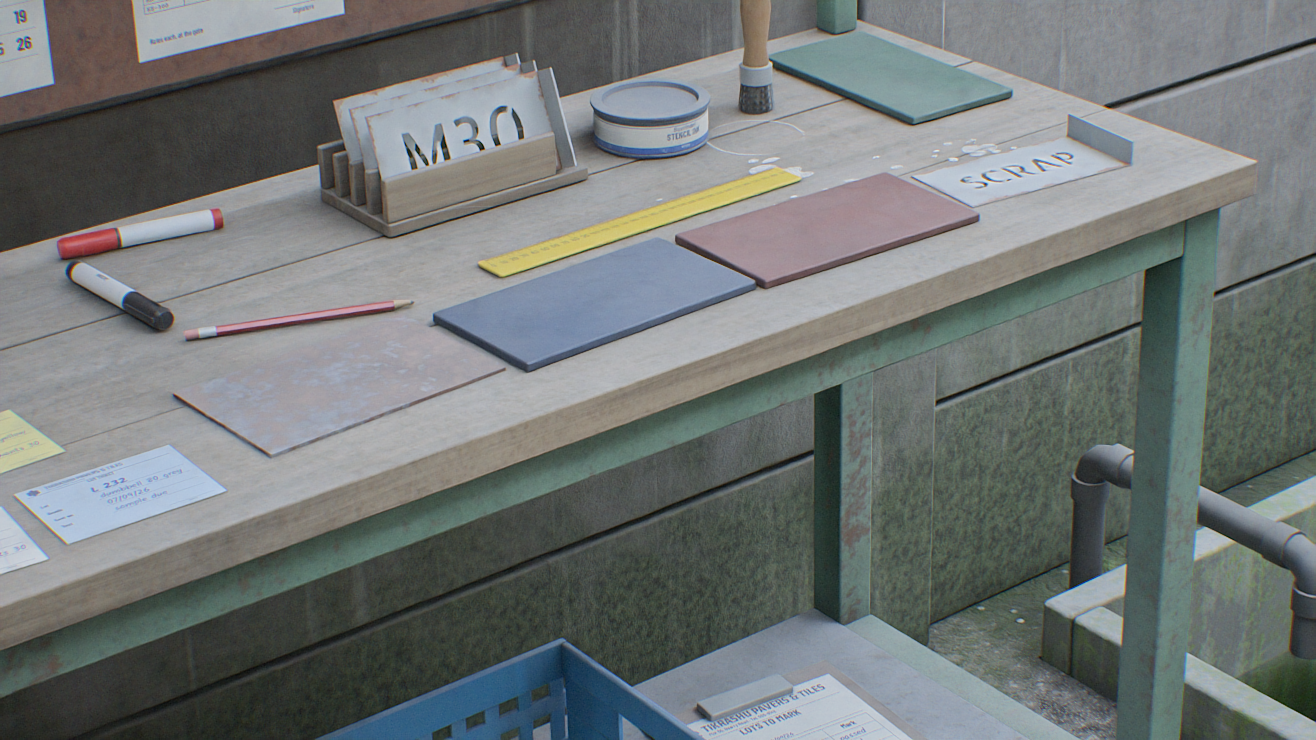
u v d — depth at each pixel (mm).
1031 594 3208
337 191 2136
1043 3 2900
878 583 3006
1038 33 2911
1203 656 3202
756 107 2327
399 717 2356
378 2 2173
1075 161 2201
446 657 2674
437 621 2649
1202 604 3163
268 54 2124
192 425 1791
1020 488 3163
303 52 2340
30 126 2198
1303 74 3231
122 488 1707
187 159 2297
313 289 2001
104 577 1615
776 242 2039
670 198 2153
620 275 1988
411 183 2082
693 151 2251
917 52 2476
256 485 1708
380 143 2088
